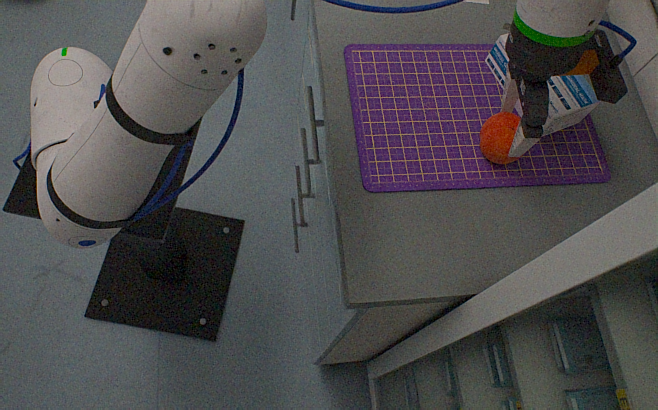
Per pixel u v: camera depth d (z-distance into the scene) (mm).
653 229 420
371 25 986
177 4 433
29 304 1570
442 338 900
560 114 864
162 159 624
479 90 952
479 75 965
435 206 851
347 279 784
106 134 572
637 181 919
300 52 1444
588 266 503
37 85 769
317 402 1559
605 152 935
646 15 972
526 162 902
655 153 948
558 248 550
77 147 615
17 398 1467
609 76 696
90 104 758
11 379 1484
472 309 772
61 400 1479
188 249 1683
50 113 740
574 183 898
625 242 452
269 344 1608
